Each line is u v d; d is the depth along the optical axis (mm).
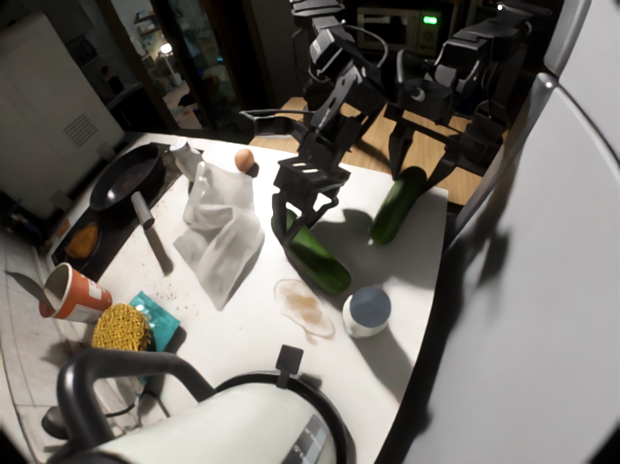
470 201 377
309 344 246
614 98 65
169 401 209
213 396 156
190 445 67
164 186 459
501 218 236
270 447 90
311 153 253
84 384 71
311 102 643
